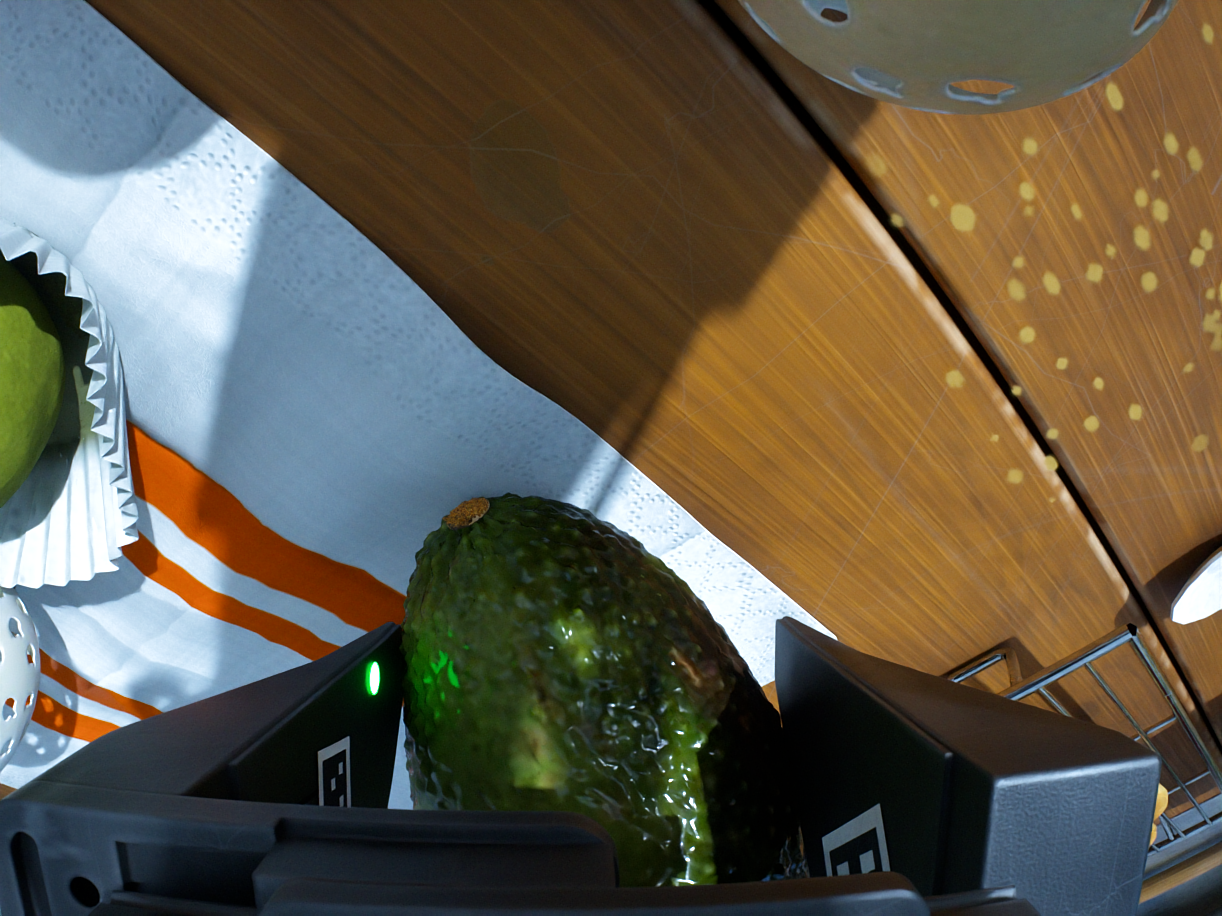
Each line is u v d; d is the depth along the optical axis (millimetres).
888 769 99
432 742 134
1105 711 249
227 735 90
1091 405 157
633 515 167
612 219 125
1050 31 51
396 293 128
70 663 189
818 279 134
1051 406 156
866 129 117
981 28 52
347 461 146
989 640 211
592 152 117
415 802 145
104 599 173
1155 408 159
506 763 125
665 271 132
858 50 61
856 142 118
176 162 111
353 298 129
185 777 78
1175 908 488
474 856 68
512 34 105
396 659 147
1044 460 168
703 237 128
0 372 104
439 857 67
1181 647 227
